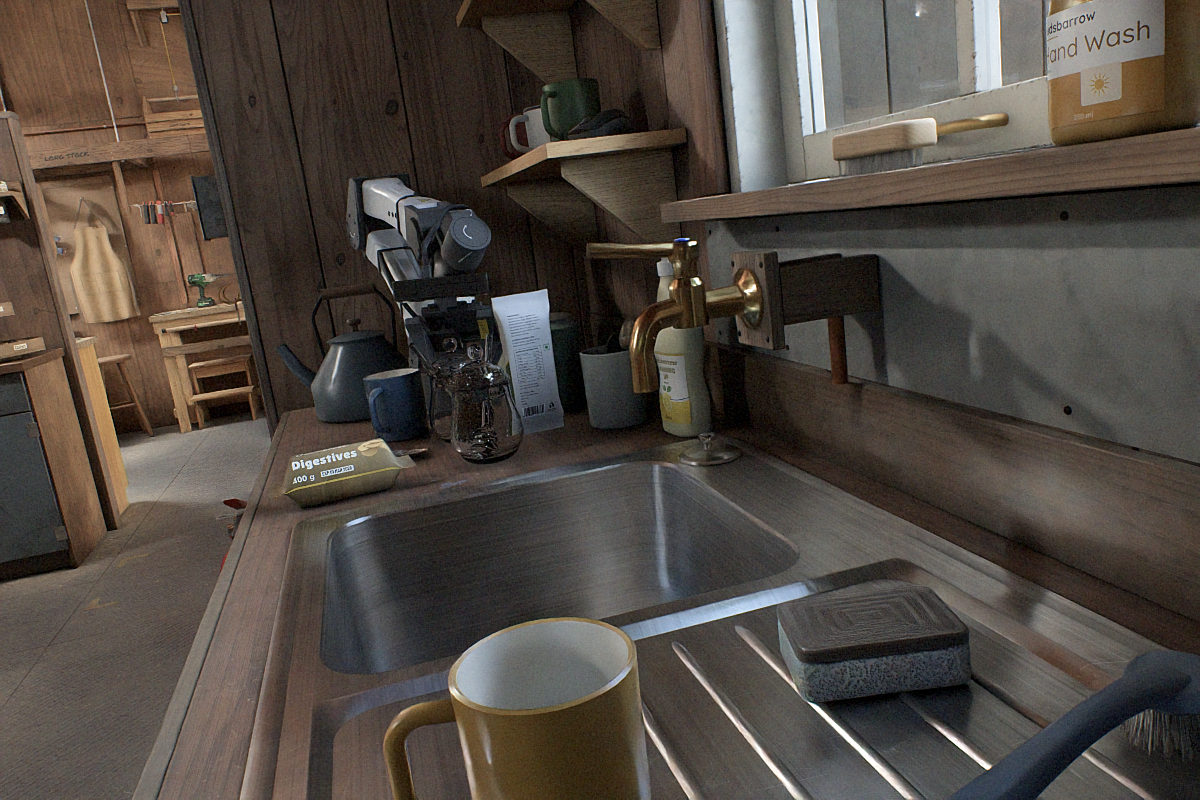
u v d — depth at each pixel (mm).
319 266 1633
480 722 351
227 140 1556
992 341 656
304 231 1616
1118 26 439
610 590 990
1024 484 628
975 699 472
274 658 613
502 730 346
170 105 6563
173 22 6478
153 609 3177
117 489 4529
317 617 676
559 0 1471
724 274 1105
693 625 597
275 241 1605
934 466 728
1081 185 461
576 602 981
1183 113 437
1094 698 393
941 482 722
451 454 1132
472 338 1246
